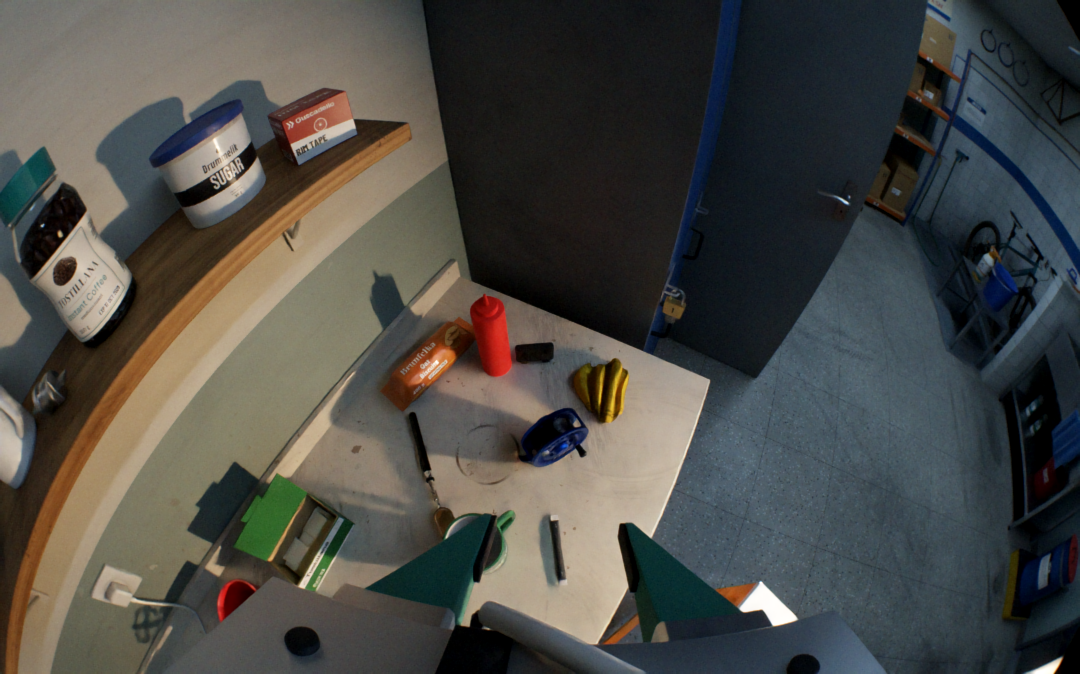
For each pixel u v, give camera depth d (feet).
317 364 2.014
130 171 0.776
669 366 2.344
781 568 3.716
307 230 1.641
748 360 5.340
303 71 1.228
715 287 4.854
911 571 3.039
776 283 4.207
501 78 1.717
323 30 1.190
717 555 3.993
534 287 2.835
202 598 1.432
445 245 2.695
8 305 0.420
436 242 2.590
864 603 3.044
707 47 1.133
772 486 4.431
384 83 1.632
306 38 1.147
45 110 0.347
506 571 1.681
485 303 1.967
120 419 0.978
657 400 2.207
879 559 3.367
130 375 0.593
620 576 1.626
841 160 2.727
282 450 1.944
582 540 1.756
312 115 0.951
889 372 5.238
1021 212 4.208
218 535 1.586
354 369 2.259
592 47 1.382
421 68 1.781
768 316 4.605
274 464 1.876
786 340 5.895
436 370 2.253
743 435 4.954
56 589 0.509
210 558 1.491
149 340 0.628
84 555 0.740
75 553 0.689
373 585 0.257
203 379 1.359
